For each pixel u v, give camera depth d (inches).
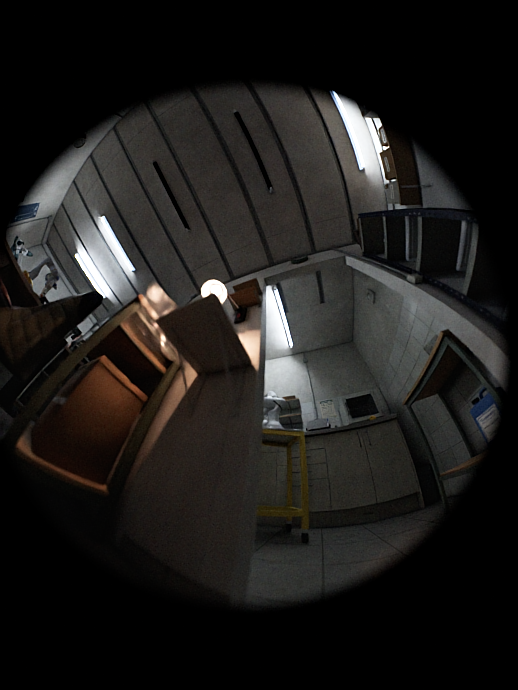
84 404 14.72
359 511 28.34
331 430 51.15
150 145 39.09
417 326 36.44
